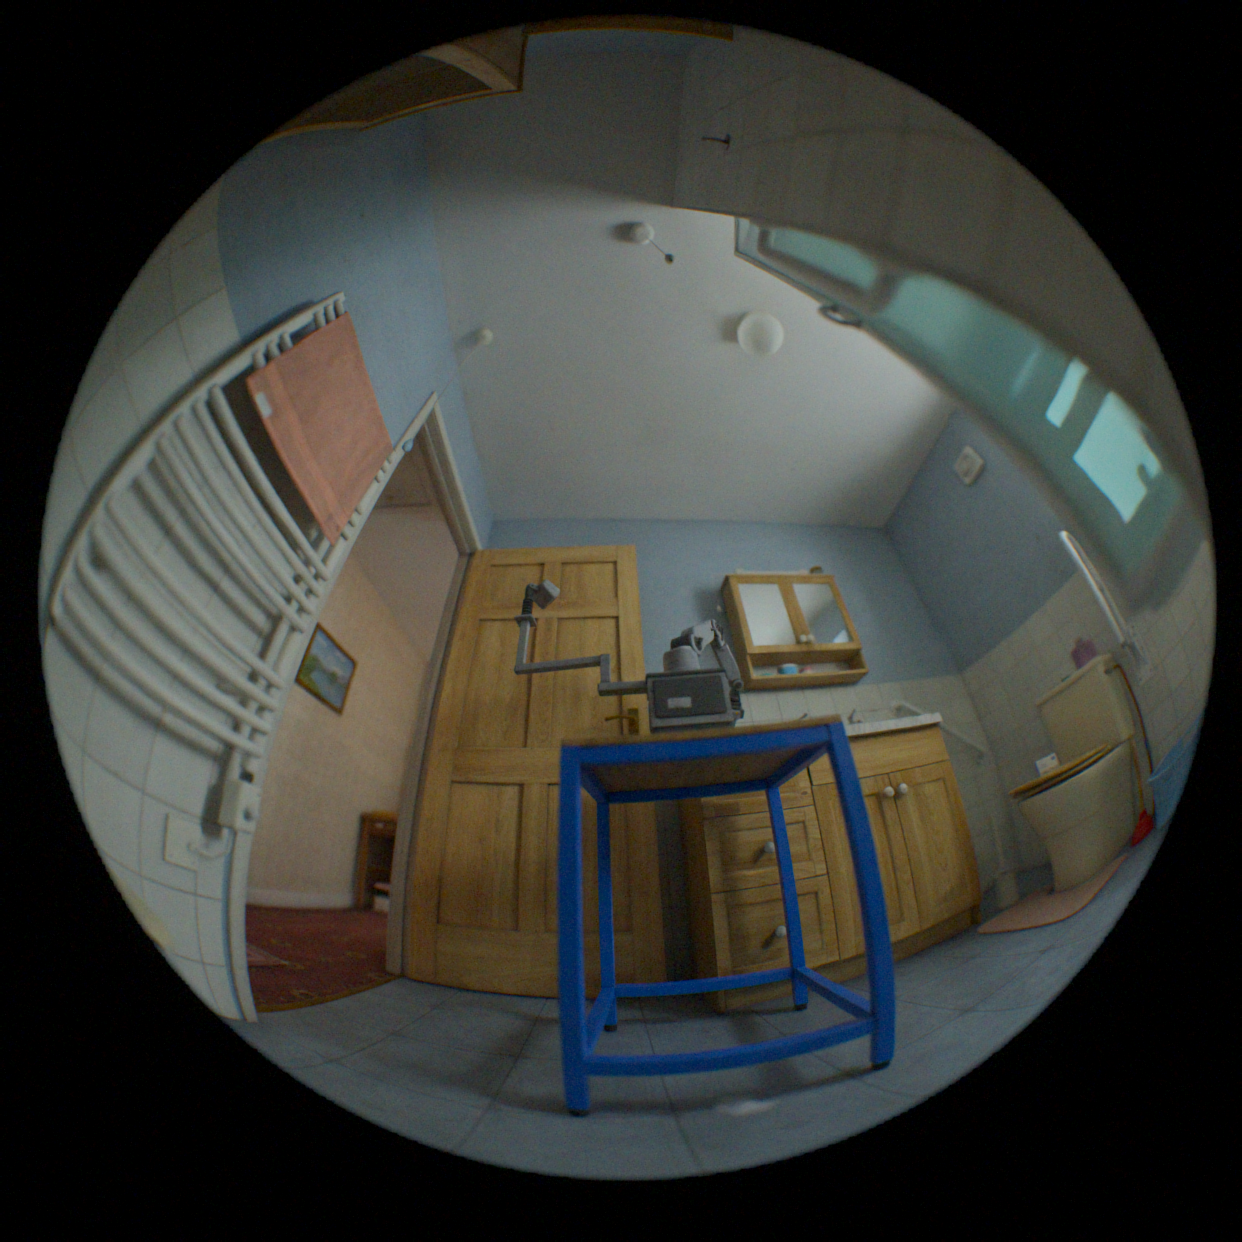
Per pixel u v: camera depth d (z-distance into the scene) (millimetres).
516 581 2042
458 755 1478
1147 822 424
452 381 1675
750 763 918
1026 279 134
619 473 2290
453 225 1186
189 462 435
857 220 287
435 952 1023
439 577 2959
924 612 2225
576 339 1658
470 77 342
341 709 2475
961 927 873
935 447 2092
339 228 657
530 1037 647
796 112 290
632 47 526
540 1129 247
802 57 166
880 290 332
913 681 1919
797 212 396
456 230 1206
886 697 1860
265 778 1649
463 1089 343
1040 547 1405
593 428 2045
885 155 199
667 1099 364
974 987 435
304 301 641
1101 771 713
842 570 2401
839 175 282
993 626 1724
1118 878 361
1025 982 298
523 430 2027
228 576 558
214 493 434
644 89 764
